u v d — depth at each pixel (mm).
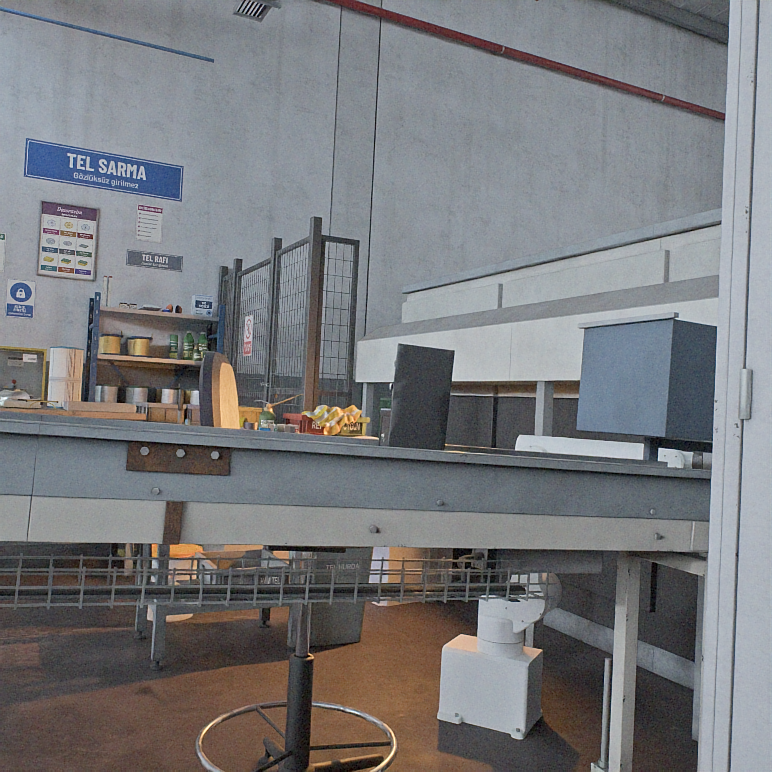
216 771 1679
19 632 3096
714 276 2527
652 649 2997
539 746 2279
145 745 2160
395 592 1564
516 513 1400
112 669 2736
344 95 7090
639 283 3056
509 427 3780
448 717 2426
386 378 4347
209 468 1172
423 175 7465
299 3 6893
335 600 1481
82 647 2953
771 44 769
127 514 1132
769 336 753
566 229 8253
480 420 4011
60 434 1070
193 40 6471
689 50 9074
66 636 3075
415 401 1383
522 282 3750
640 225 8730
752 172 784
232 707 2454
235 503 1196
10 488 1067
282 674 2770
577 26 8318
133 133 6254
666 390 1647
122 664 2791
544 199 8121
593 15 8418
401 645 3171
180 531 1163
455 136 7627
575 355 2924
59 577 4028
